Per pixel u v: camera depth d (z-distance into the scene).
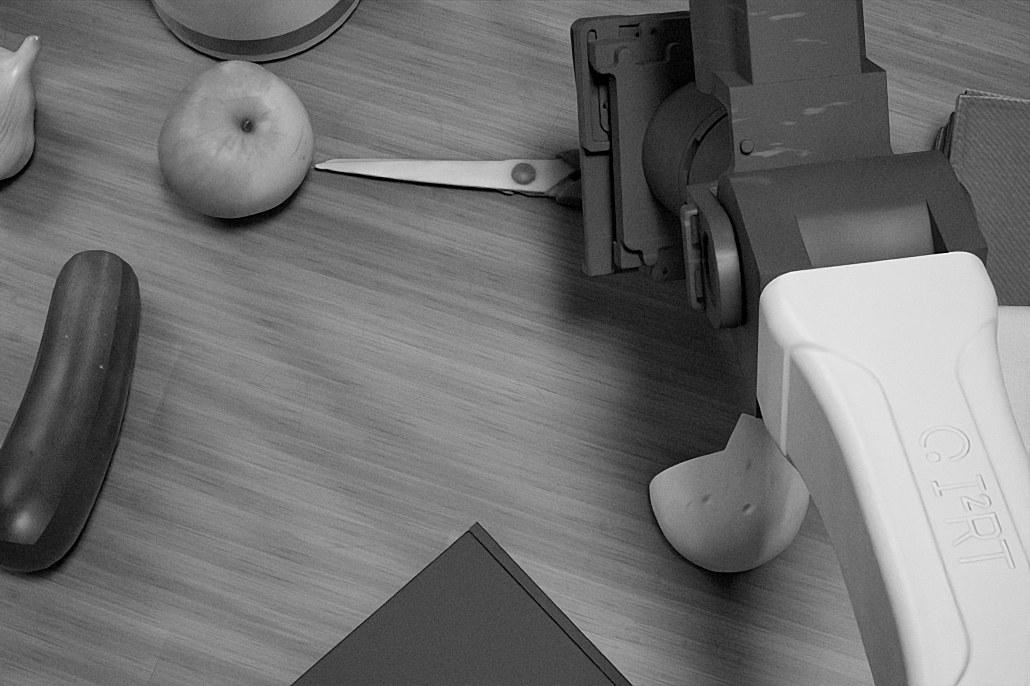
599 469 0.836
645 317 0.860
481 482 0.835
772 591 0.817
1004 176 0.819
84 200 0.882
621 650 0.809
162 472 0.837
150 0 0.918
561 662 0.788
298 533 0.827
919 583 0.449
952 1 0.915
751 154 0.596
